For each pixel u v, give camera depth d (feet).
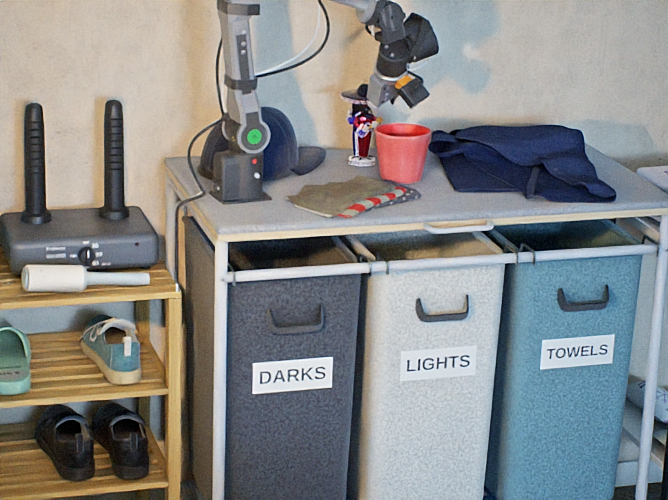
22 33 11.288
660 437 12.256
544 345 11.322
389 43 10.965
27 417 12.081
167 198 11.702
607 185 11.105
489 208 10.778
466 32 12.127
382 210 10.674
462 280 11.010
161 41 11.554
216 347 10.548
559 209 10.847
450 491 11.483
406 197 10.835
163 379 11.284
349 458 11.728
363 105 11.476
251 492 11.079
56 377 11.165
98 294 10.781
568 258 11.031
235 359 10.761
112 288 10.894
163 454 12.448
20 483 11.148
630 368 13.305
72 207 11.724
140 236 11.128
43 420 11.633
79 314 11.962
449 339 11.119
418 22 10.946
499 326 11.526
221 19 10.492
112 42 11.467
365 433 11.328
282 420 10.976
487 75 12.266
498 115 12.380
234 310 10.657
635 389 12.880
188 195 10.981
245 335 10.720
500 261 10.897
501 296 11.168
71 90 11.486
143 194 11.834
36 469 11.344
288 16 11.742
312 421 11.037
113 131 11.243
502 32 12.201
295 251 11.957
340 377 10.992
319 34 11.839
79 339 11.819
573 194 11.021
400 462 11.309
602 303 11.229
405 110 12.175
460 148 11.563
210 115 11.798
